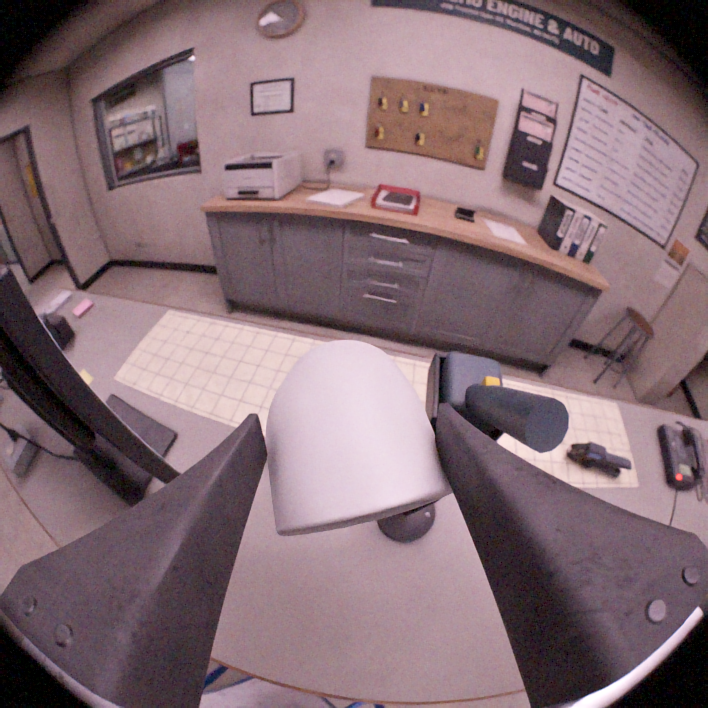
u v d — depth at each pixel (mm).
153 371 564
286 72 1120
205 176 1739
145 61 915
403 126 1298
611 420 543
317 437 86
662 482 396
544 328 1546
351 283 1659
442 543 378
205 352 616
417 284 1572
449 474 81
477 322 1658
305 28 871
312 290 1768
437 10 670
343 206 1347
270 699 239
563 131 1009
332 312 1857
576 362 2001
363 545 376
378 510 70
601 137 910
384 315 1792
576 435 516
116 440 180
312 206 1334
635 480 417
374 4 704
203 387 550
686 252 1061
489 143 1236
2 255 2923
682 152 601
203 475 58
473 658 231
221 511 56
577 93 777
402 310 1731
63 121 1056
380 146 1424
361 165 1555
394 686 207
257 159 1503
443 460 88
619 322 1634
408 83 1084
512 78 888
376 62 1022
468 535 386
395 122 1289
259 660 225
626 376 1934
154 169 2435
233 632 252
